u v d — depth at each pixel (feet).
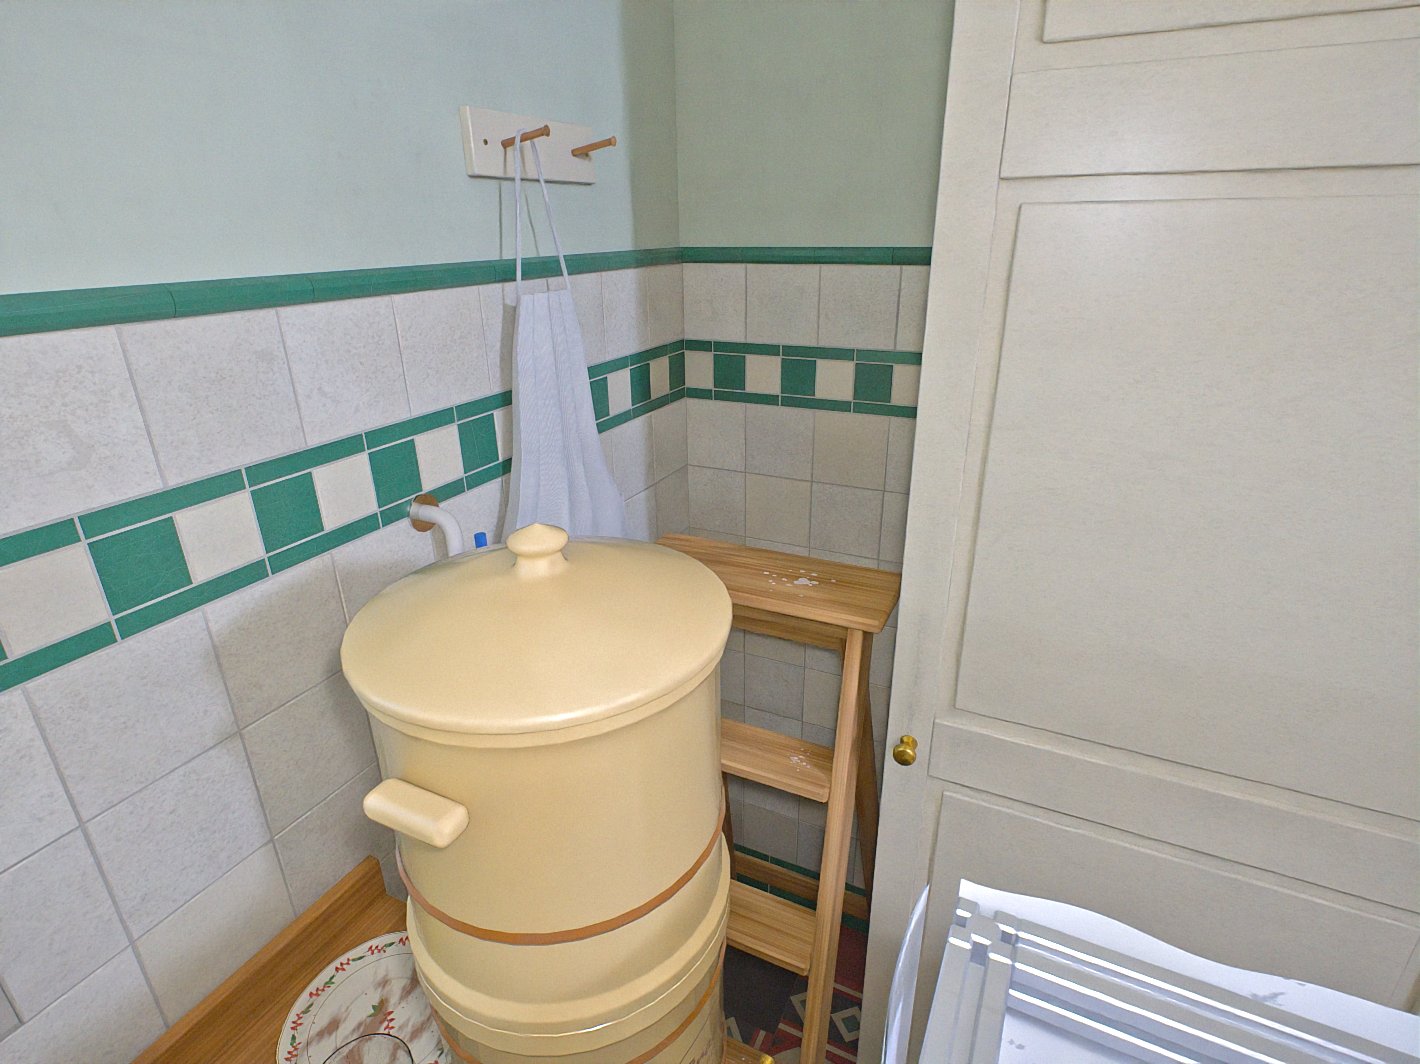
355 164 2.732
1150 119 2.192
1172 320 2.347
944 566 2.945
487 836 1.338
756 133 4.485
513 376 3.427
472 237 3.297
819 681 5.635
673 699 1.347
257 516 2.581
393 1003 2.784
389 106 2.822
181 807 2.495
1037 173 2.360
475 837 1.345
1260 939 2.921
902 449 4.741
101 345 2.090
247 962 2.752
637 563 1.613
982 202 2.454
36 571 2.035
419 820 1.267
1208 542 2.519
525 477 3.581
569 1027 1.500
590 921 1.435
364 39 2.688
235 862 2.704
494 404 3.552
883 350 4.585
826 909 3.494
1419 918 2.659
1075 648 2.841
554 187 3.735
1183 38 2.122
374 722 1.402
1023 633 2.910
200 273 2.315
